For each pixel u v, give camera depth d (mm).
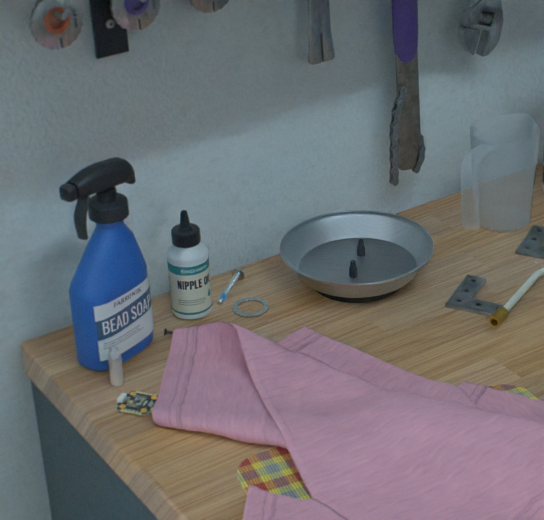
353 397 1246
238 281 1453
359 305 1411
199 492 1164
